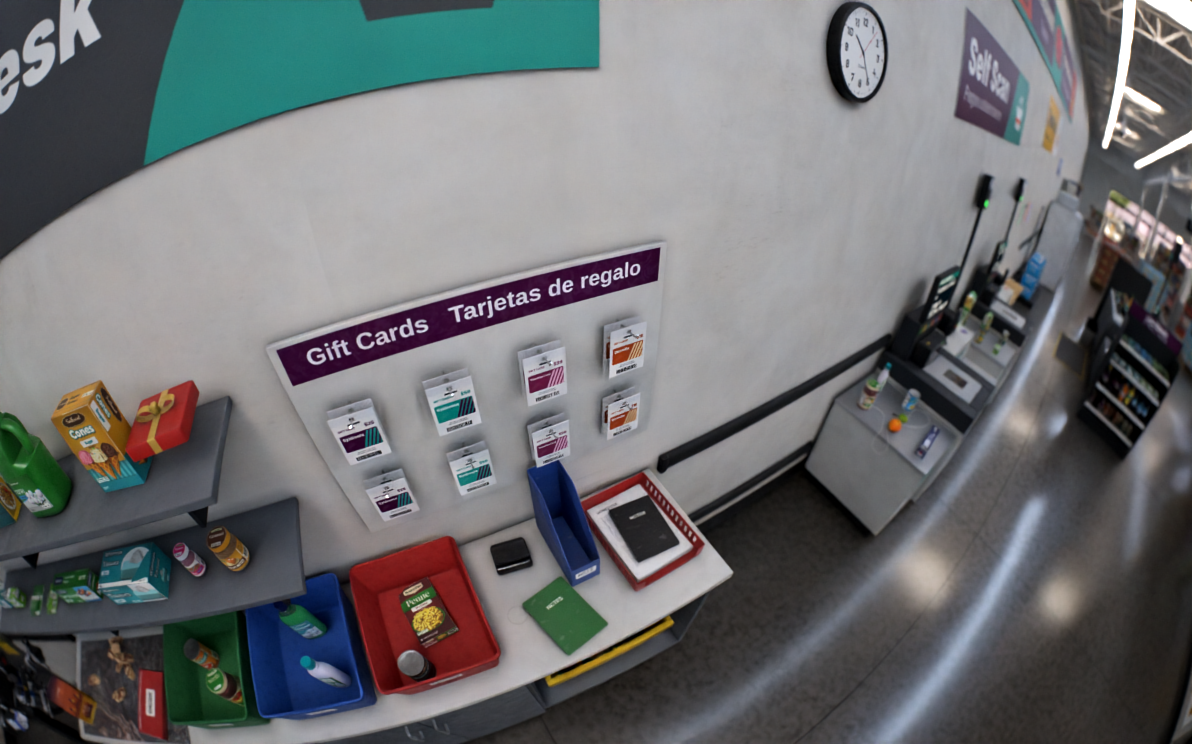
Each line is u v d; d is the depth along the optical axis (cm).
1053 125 300.1
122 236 44.0
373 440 85.0
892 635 163.0
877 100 113.7
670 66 79.0
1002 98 168.7
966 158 173.3
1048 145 312.7
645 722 146.9
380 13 50.2
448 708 86.9
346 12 47.5
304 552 100.6
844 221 138.2
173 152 43.9
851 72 97.9
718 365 143.9
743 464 202.6
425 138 66.5
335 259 69.6
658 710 151.4
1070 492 201.6
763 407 175.7
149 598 55.7
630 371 120.7
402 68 57.3
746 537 225.4
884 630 166.6
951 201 185.8
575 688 152.6
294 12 43.1
